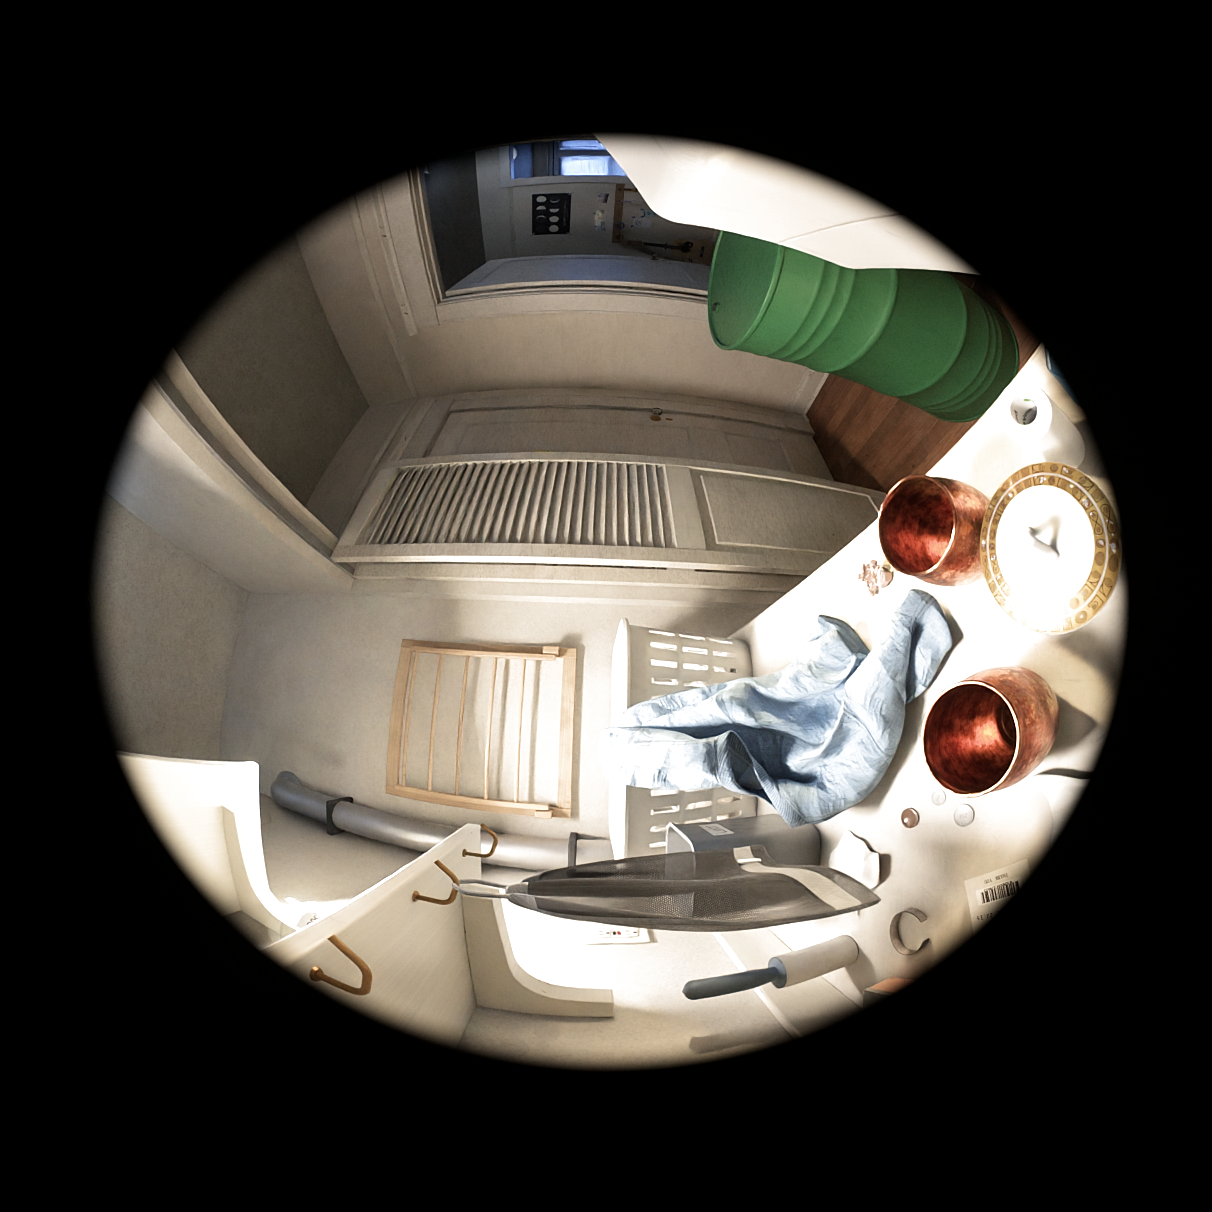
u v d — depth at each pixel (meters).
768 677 0.478
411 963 0.130
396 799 0.812
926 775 0.218
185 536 0.580
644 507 1.020
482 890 0.284
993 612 0.176
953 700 0.170
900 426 1.018
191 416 0.288
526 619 1.065
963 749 0.160
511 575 1.025
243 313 0.502
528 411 1.628
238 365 0.641
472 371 1.568
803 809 0.294
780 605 0.570
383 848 0.672
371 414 1.646
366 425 1.600
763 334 0.612
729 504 1.042
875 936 0.170
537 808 0.801
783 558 0.940
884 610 0.319
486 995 0.193
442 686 0.966
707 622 1.088
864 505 1.116
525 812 0.818
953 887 0.124
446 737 0.906
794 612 0.522
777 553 0.961
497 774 0.874
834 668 0.346
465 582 1.052
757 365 1.489
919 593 0.250
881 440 1.156
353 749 0.858
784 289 0.456
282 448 1.090
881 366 0.599
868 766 0.263
